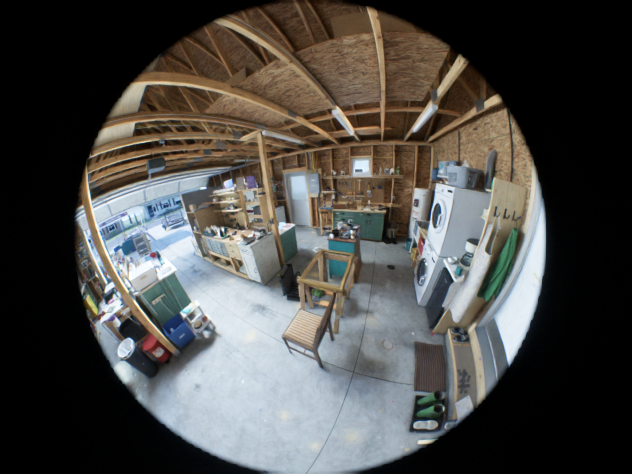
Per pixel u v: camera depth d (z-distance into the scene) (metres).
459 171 1.094
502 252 0.671
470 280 0.920
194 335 1.563
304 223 5.584
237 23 0.204
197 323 1.557
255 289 2.548
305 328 1.327
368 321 1.764
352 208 3.771
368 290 2.291
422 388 0.832
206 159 3.163
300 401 0.970
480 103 0.580
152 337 1.078
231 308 2.131
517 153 0.413
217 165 4.521
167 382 0.851
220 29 0.650
